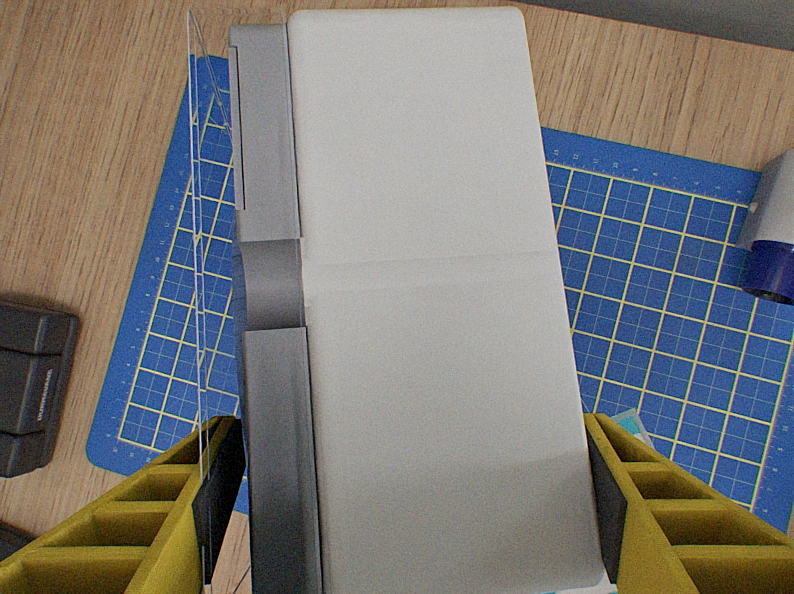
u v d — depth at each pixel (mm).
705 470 410
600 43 438
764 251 381
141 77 482
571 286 428
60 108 490
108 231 478
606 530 99
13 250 488
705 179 421
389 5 460
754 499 405
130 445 463
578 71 439
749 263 414
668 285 420
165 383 462
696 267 418
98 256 478
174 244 468
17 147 493
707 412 412
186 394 460
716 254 417
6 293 486
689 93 428
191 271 465
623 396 419
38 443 452
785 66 421
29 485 474
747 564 81
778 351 408
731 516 90
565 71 440
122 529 93
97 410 468
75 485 469
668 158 425
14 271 486
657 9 450
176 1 482
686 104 428
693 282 418
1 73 498
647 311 421
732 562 81
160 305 467
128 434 464
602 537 102
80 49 490
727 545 83
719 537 92
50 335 443
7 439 433
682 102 428
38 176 489
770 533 85
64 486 470
